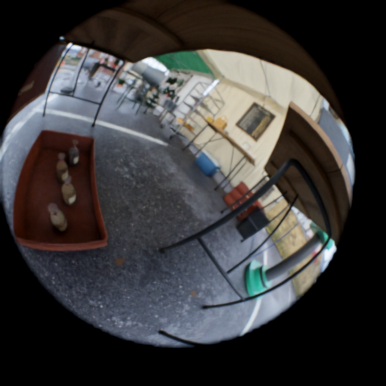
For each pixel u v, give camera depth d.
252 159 1.248
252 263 0.666
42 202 0.198
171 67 3.674
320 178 0.107
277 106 1.373
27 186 0.140
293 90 0.766
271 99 1.442
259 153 1.703
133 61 0.560
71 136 0.431
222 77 2.179
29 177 0.164
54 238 0.165
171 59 3.099
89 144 0.551
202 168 1.915
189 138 2.824
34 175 0.204
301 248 0.320
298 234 1.368
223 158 2.195
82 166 0.497
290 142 0.195
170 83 3.309
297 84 0.584
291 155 0.260
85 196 0.406
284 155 0.321
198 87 2.748
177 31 0.110
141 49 0.288
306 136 0.123
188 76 2.888
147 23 0.075
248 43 0.061
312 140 0.106
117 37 0.168
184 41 0.149
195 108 1.877
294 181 0.361
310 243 0.247
